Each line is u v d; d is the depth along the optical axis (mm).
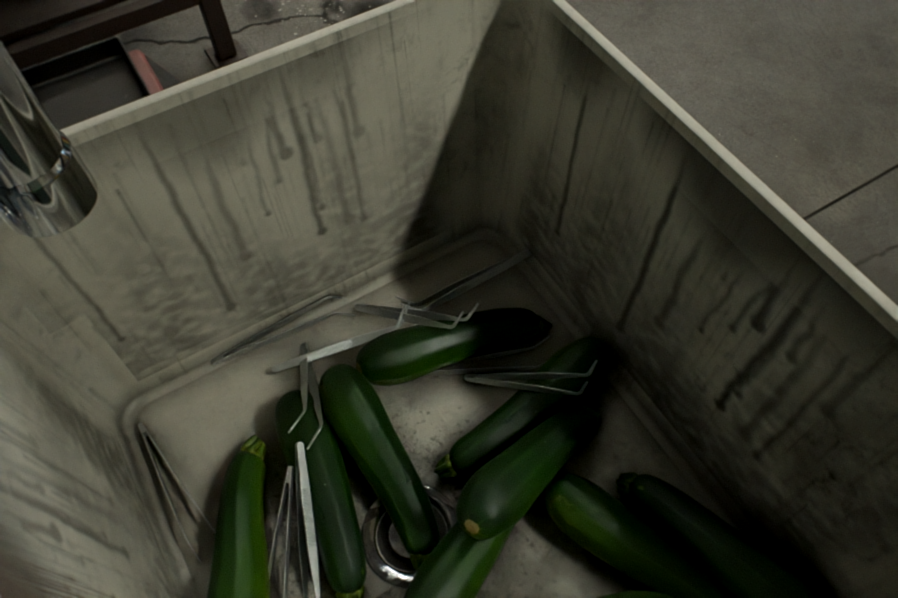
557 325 780
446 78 655
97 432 642
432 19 601
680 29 1862
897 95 1729
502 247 834
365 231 742
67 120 902
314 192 668
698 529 616
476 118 712
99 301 625
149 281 639
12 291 569
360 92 615
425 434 718
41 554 423
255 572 611
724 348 573
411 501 641
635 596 569
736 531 617
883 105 1713
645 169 565
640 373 699
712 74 1774
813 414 516
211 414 732
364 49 587
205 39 1863
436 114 680
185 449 713
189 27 1888
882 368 446
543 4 591
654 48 1825
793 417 536
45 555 427
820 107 1712
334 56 577
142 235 600
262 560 624
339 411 667
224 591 594
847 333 459
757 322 527
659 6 1910
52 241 560
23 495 441
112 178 549
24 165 186
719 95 1736
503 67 670
